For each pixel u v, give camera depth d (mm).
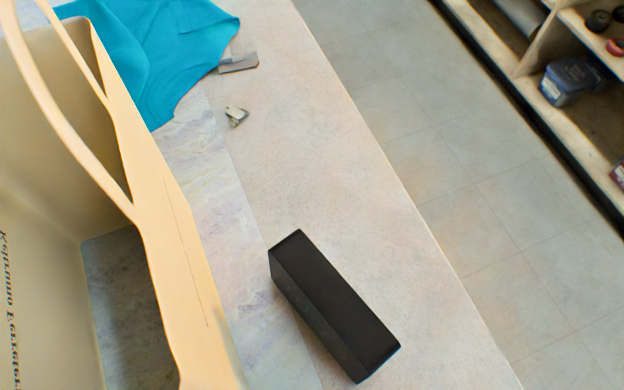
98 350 463
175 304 235
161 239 266
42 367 343
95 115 366
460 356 471
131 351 465
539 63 1693
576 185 1630
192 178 569
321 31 1996
